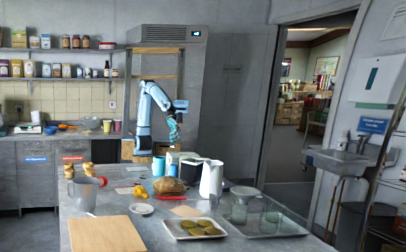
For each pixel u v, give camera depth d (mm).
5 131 3259
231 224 1407
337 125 2950
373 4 2721
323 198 3116
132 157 2639
